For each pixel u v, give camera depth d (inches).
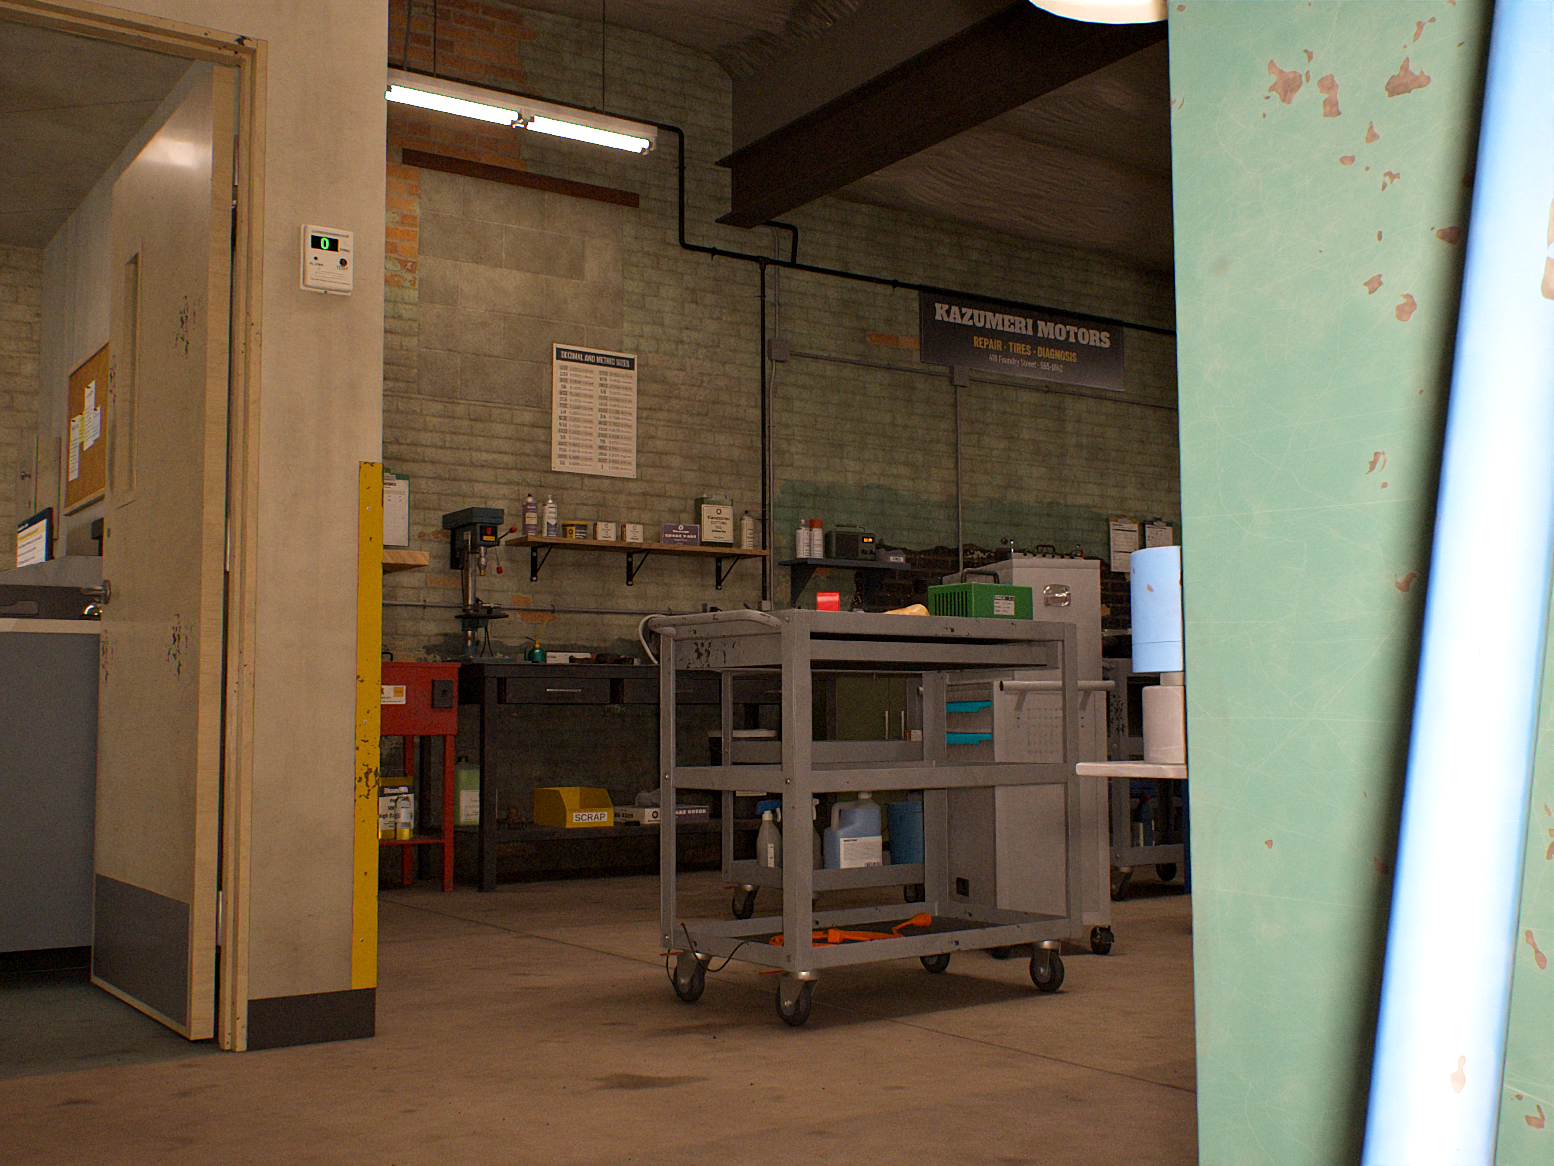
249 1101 112.72
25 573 174.18
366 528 138.60
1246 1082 25.16
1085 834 180.71
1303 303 24.88
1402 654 23.21
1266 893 24.99
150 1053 129.42
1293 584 24.82
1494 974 12.60
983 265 354.87
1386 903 23.26
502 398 289.92
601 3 290.12
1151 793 340.96
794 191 298.79
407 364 280.57
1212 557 26.14
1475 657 13.14
